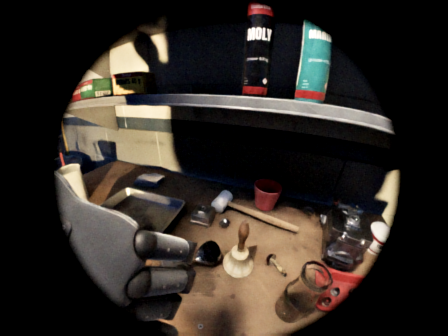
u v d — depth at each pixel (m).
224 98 0.266
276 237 0.478
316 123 0.531
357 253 0.316
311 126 0.541
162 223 0.502
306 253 0.425
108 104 0.351
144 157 0.875
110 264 0.069
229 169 0.729
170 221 0.466
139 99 0.320
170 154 0.803
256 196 0.581
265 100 0.247
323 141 0.548
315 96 0.243
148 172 0.828
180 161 0.802
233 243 0.453
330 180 0.600
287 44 0.451
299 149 0.591
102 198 0.598
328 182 0.607
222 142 0.681
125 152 0.911
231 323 0.269
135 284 0.074
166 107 0.691
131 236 0.081
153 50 0.589
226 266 0.377
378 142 0.480
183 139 0.738
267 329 0.256
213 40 0.512
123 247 0.075
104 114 0.731
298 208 0.612
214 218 0.543
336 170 0.576
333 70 0.440
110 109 0.757
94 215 0.076
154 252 0.090
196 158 0.762
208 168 0.765
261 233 0.492
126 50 0.620
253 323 0.269
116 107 0.784
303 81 0.244
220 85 0.581
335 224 0.354
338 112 0.219
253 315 0.284
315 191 0.642
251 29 0.243
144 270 0.083
